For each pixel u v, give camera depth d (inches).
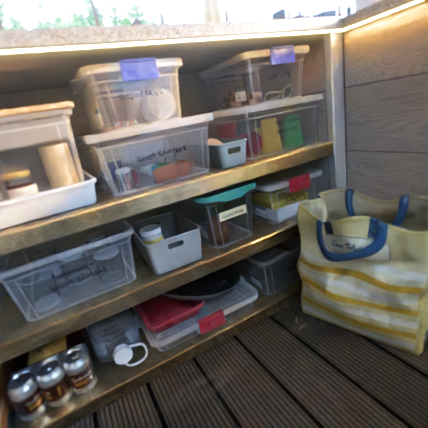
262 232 40.26
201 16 365.49
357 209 37.63
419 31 30.37
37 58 25.38
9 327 29.06
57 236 26.90
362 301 33.01
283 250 54.63
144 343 38.91
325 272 35.57
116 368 35.62
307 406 29.33
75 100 42.24
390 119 35.46
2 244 25.01
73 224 27.33
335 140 40.77
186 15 356.84
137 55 30.84
